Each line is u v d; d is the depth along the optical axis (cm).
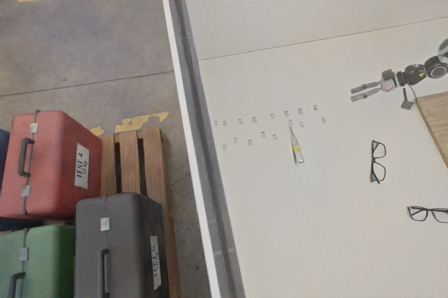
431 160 84.1
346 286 72.8
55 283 93.2
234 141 85.6
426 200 80.1
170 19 28.5
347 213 78.9
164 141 161.6
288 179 82.2
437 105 88.5
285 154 84.7
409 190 81.1
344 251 75.6
